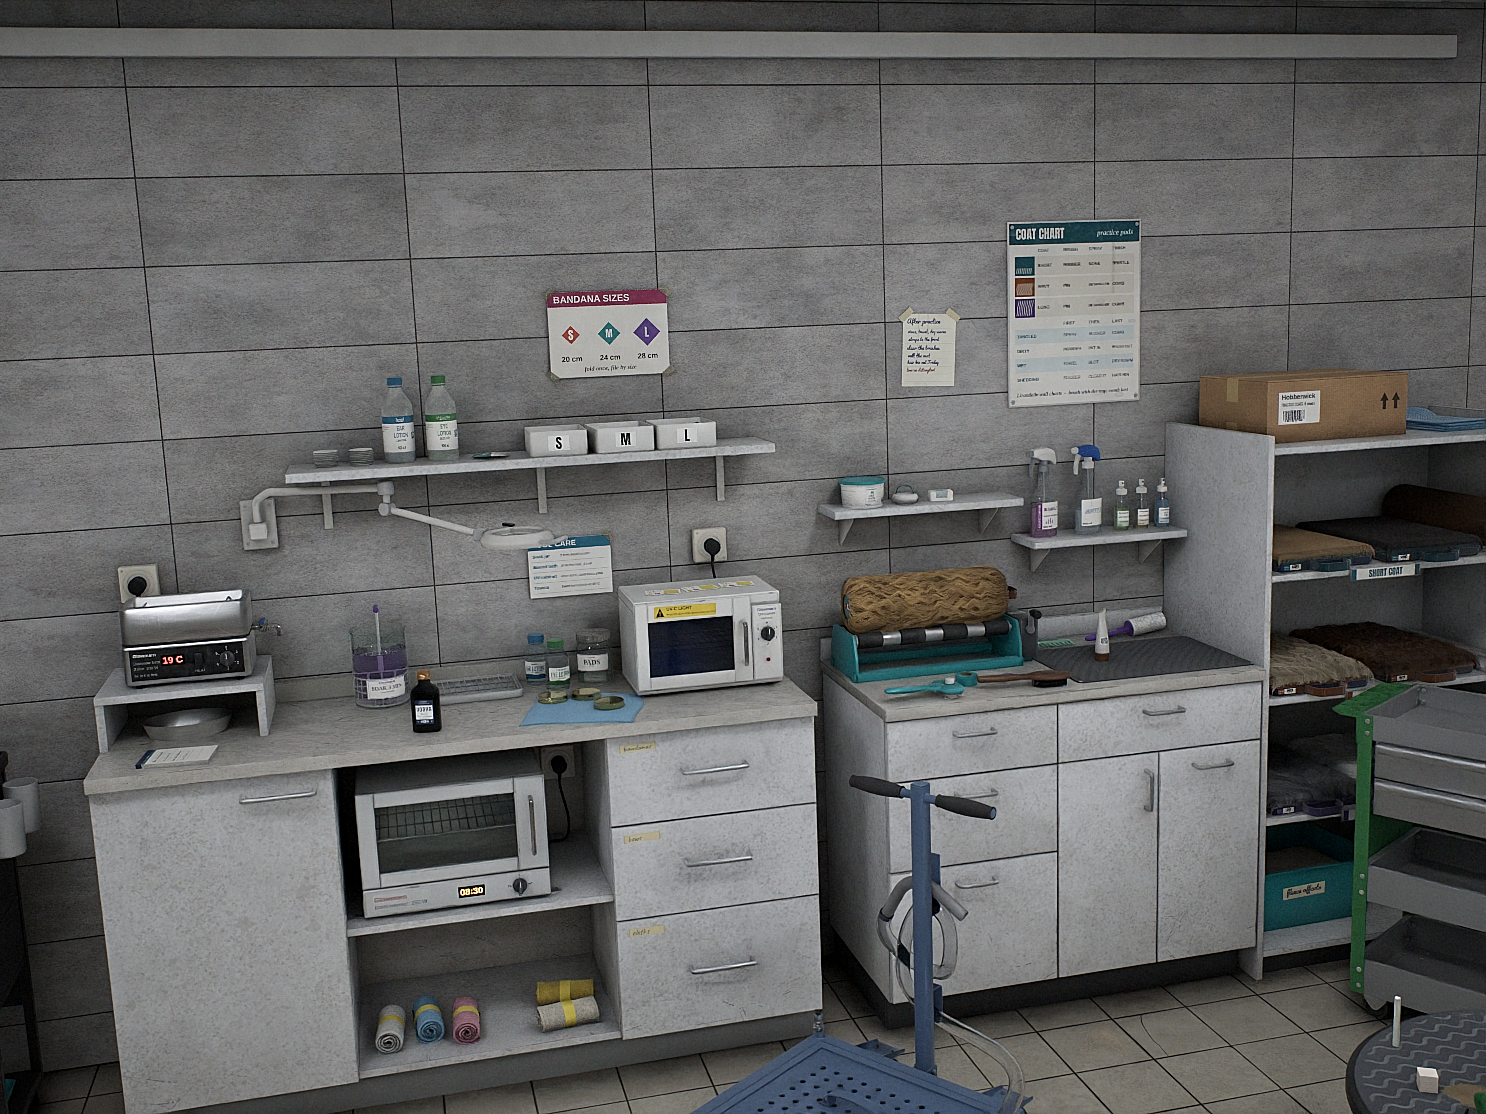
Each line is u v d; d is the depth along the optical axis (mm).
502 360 3602
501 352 3599
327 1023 3265
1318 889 3953
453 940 3786
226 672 3299
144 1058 3178
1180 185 3971
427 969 3781
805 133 3699
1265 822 3767
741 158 3670
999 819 3556
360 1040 3461
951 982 3593
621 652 3686
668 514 3764
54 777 3496
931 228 3818
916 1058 3141
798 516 3850
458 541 3644
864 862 3693
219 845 3147
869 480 3770
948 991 3595
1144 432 4058
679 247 3666
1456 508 3957
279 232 3432
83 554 3435
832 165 3729
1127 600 4126
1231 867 3740
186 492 3470
